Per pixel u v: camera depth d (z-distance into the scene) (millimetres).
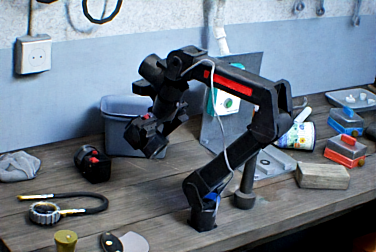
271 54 2364
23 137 1891
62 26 1810
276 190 1878
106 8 1871
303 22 2391
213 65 1466
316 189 1914
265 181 1916
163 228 1639
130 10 1924
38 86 1848
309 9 2380
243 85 1446
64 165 1845
